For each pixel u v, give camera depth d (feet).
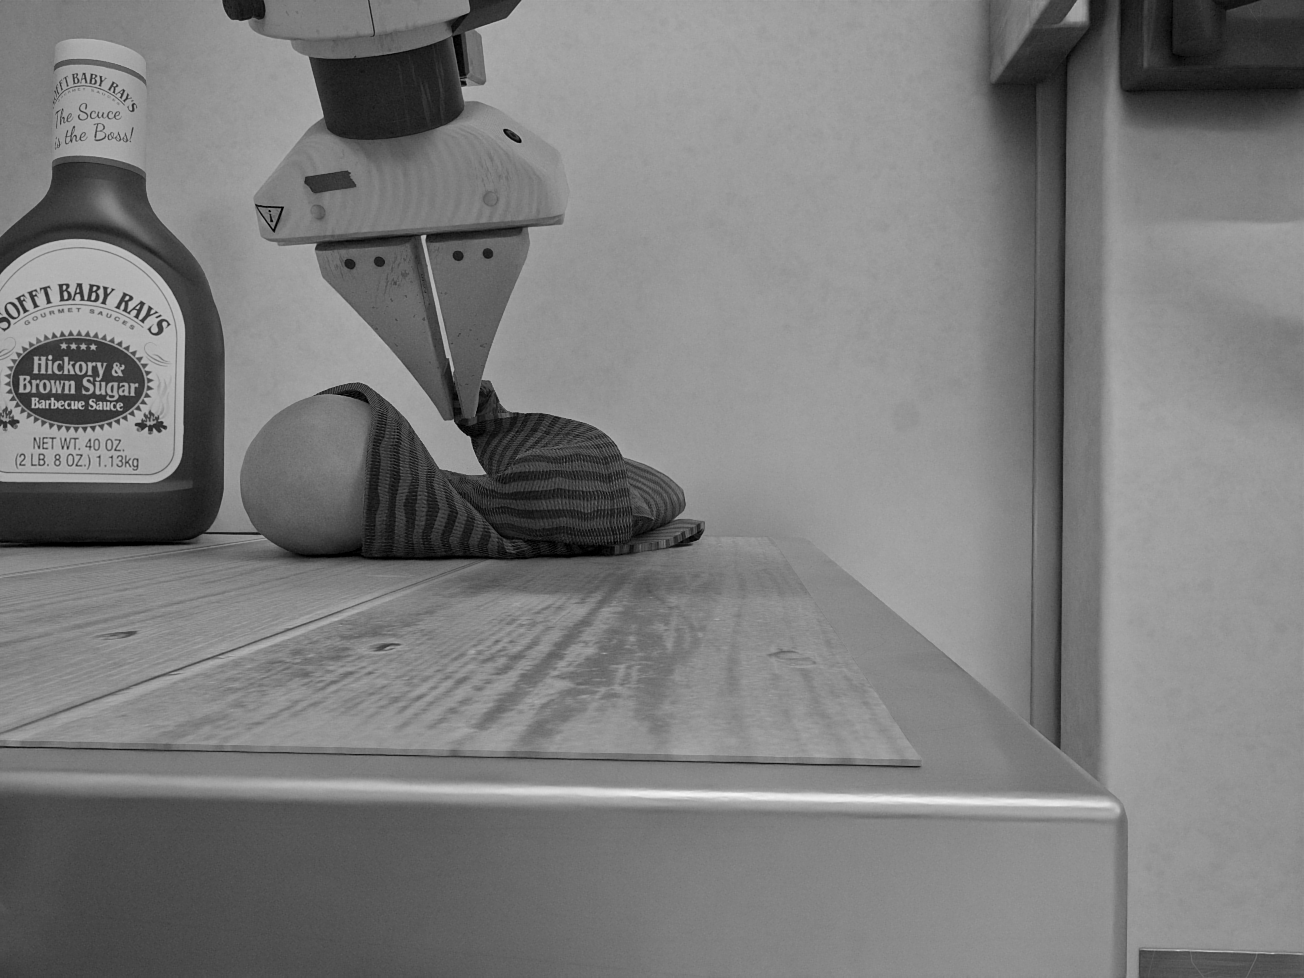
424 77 1.298
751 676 0.631
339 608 0.935
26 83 2.197
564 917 0.420
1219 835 1.782
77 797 0.433
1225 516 1.774
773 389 2.109
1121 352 1.781
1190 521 1.778
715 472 2.118
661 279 2.120
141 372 1.657
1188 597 1.780
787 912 0.415
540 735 0.488
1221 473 1.774
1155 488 1.781
